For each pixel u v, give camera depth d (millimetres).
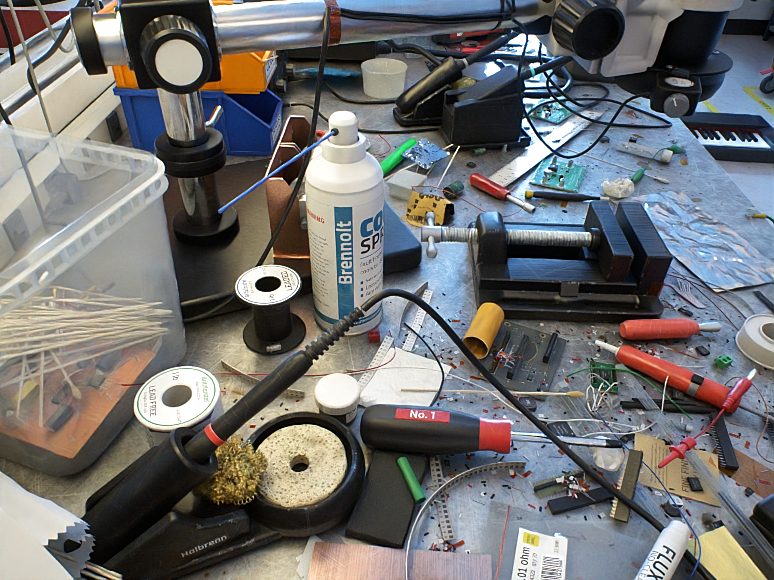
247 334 543
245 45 481
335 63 1133
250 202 680
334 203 460
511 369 505
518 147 866
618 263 562
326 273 507
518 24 550
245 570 379
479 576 372
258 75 755
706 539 387
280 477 404
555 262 601
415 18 517
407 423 430
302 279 579
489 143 852
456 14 529
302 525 382
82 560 342
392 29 517
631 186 751
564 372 519
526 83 1071
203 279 569
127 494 345
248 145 816
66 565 343
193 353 528
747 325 547
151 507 345
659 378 506
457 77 896
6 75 801
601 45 532
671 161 841
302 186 604
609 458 437
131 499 344
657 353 540
